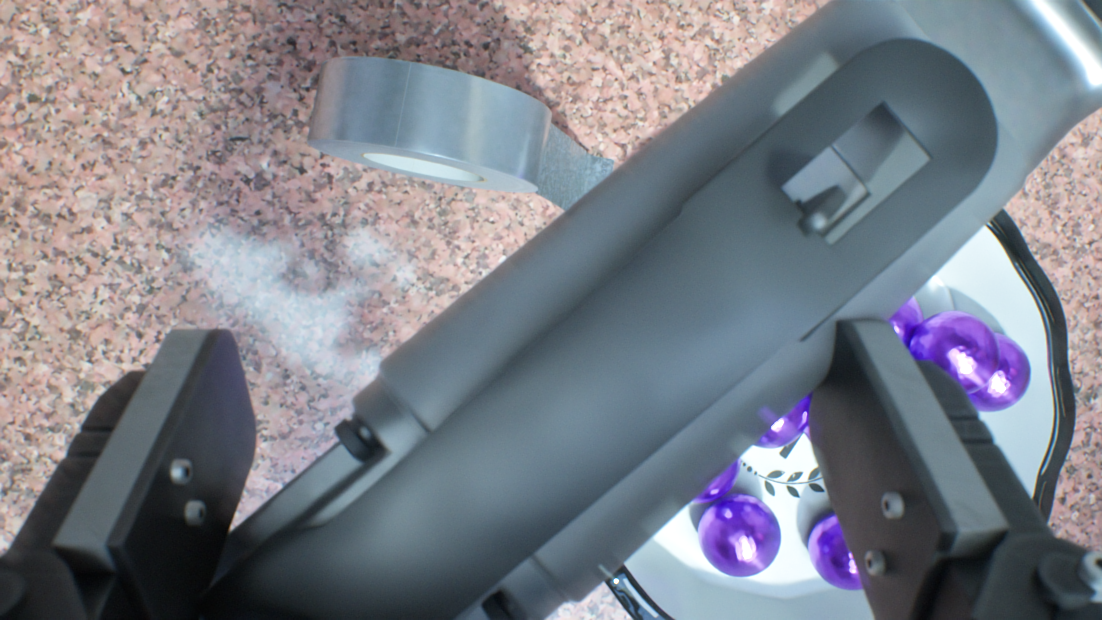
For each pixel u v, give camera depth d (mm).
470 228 459
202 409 103
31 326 427
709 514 455
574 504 99
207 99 436
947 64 104
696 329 101
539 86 462
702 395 101
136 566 85
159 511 90
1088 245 517
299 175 445
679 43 473
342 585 98
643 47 470
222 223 440
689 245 102
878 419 99
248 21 438
